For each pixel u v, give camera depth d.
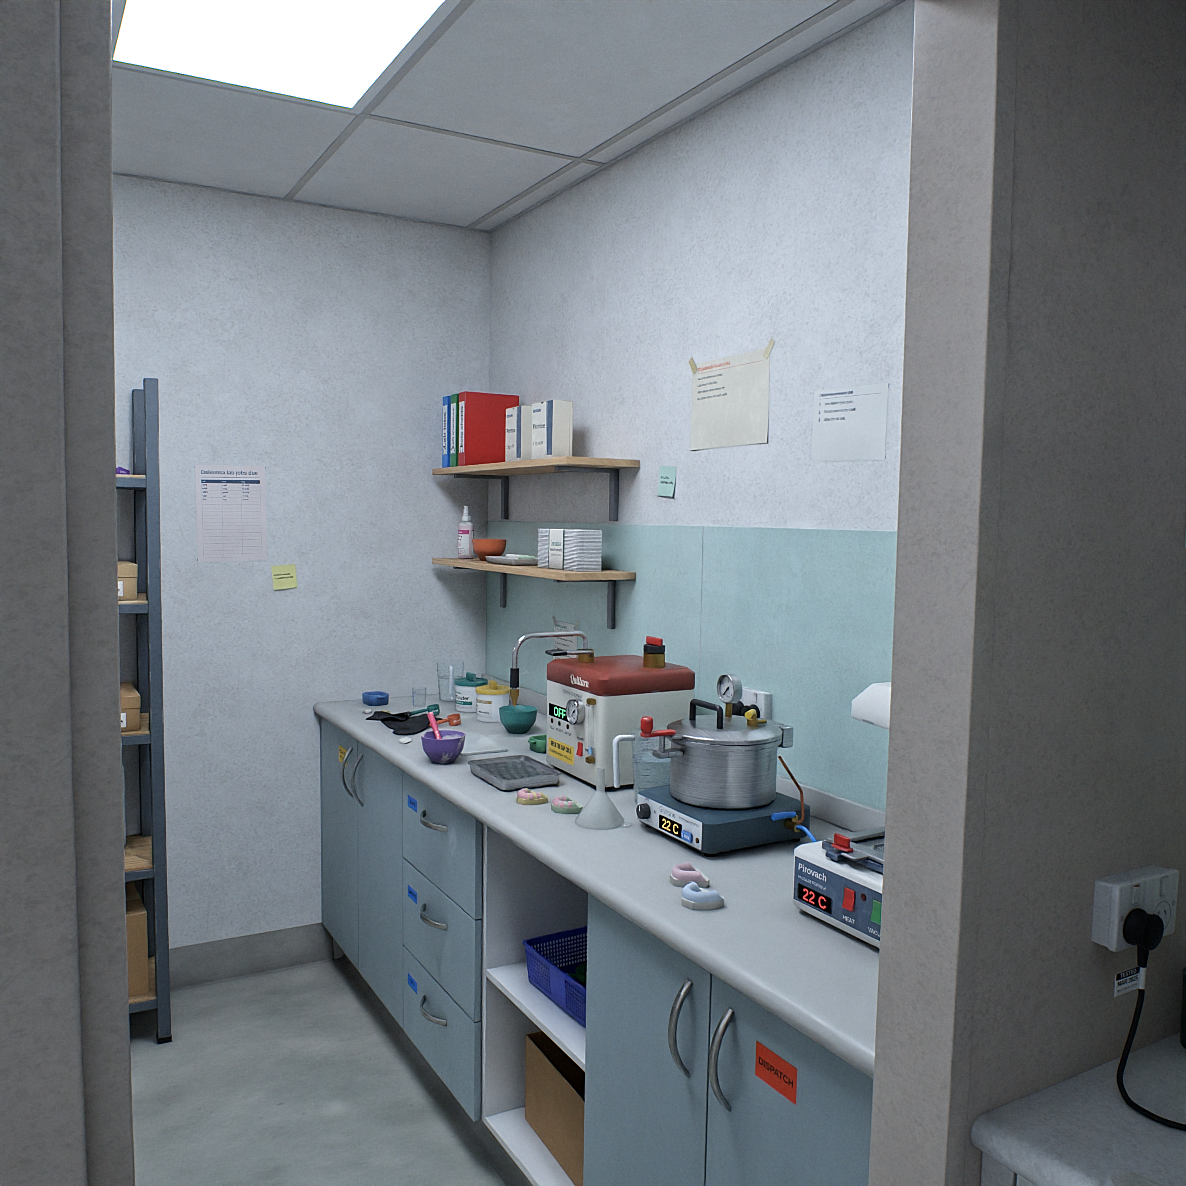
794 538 2.207
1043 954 1.100
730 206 2.379
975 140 0.981
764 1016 1.394
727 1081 1.471
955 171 1.003
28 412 0.580
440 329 3.484
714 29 2.040
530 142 2.683
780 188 2.225
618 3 1.942
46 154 0.574
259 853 3.318
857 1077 1.240
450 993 2.416
